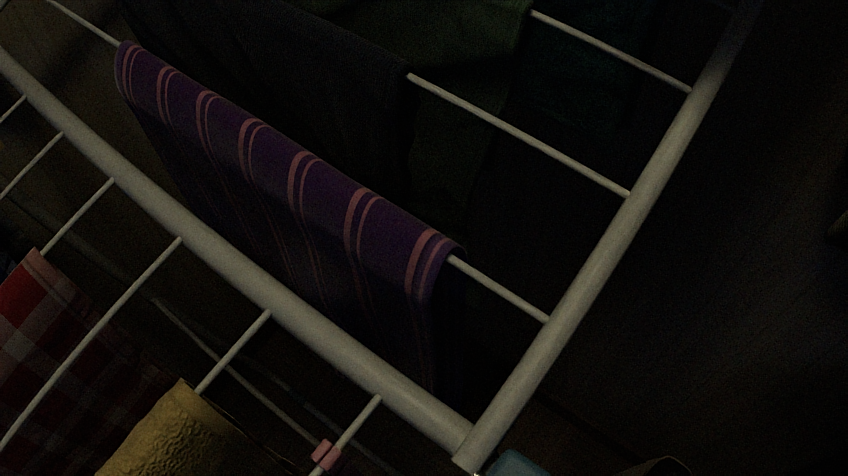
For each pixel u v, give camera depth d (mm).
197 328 860
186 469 259
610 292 717
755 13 270
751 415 702
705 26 379
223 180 350
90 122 621
